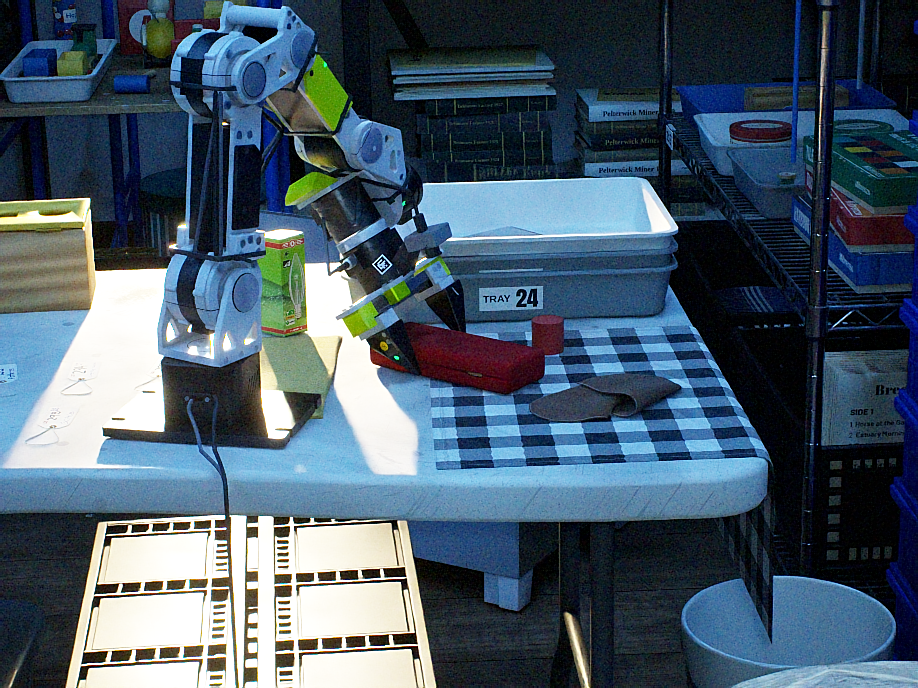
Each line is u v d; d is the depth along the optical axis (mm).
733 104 3988
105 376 2085
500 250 2204
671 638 3145
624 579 3356
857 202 2858
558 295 2226
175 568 2397
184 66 1842
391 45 5234
